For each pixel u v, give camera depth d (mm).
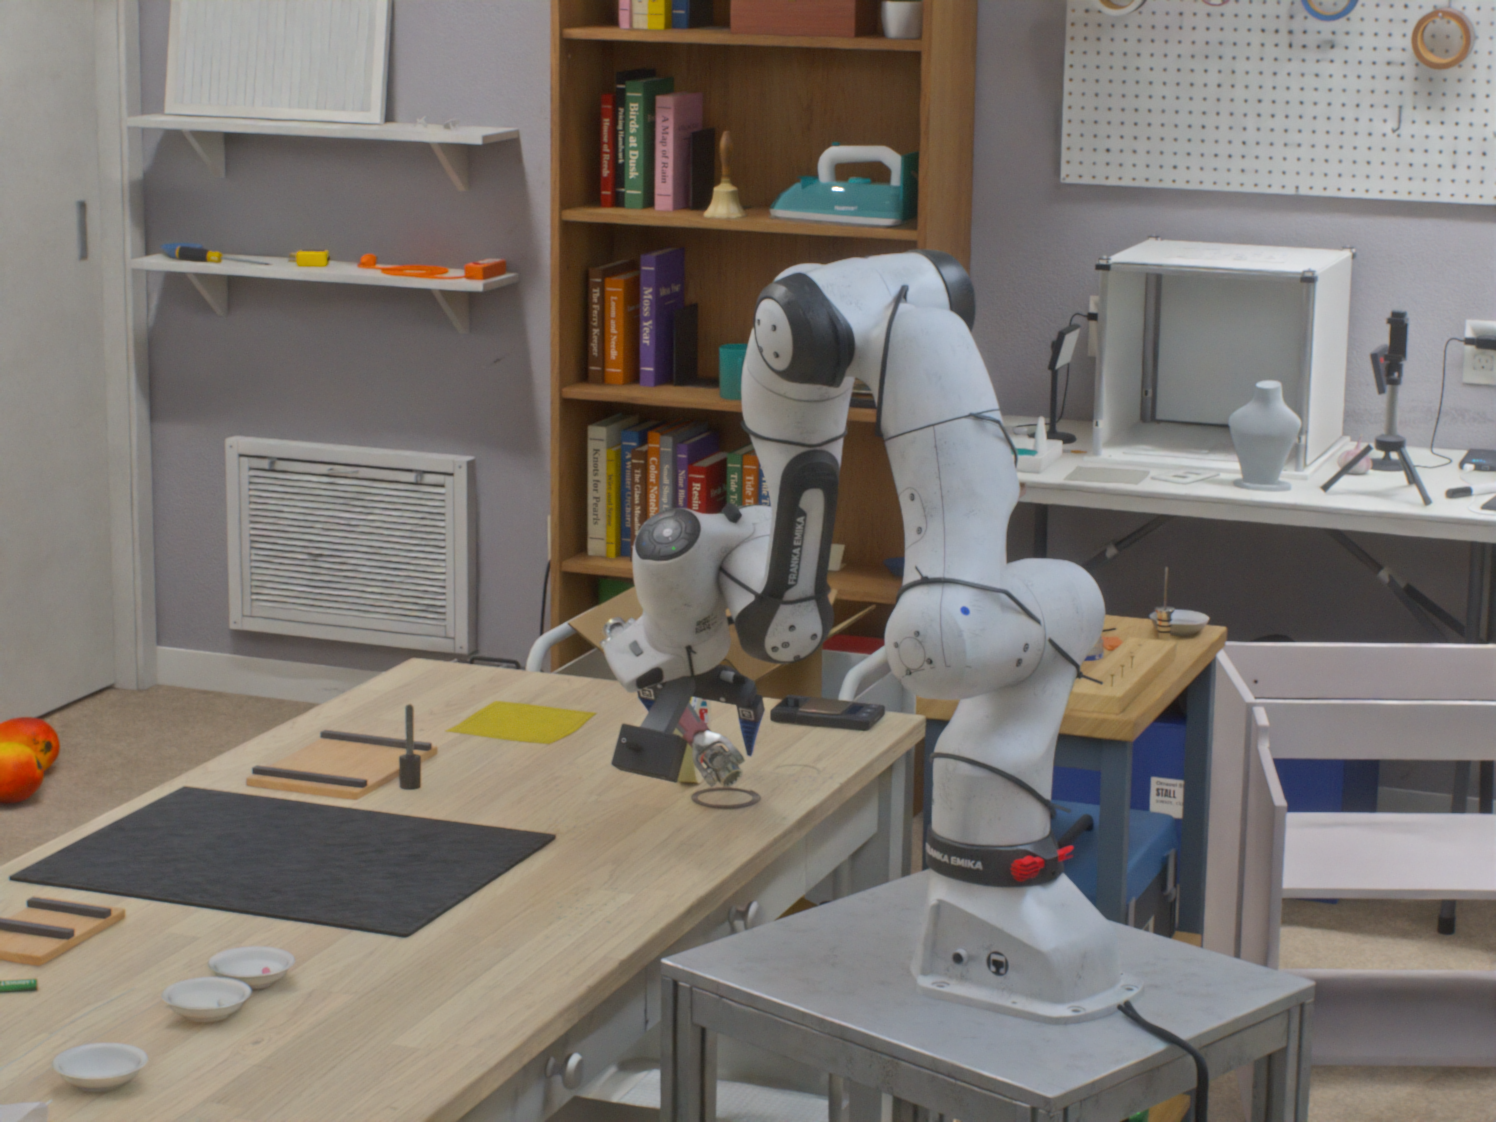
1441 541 5809
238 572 6693
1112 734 3864
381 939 3044
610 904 3154
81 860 3254
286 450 6592
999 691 2934
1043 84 5905
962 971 2919
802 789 3549
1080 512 6047
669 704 3319
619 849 3327
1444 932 5382
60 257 6484
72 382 6568
